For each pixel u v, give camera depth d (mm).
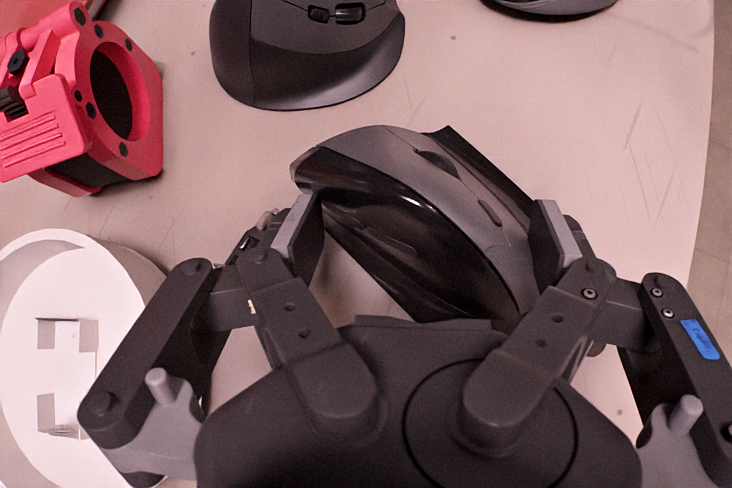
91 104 163
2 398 191
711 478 63
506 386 71
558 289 95
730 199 911
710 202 918
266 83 206
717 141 937
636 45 197
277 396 83
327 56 196
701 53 191
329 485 67
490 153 199
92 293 191
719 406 69
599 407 174
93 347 184
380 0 195
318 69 201
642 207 185
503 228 134
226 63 203
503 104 202
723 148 932
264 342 121
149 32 239
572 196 190
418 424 76
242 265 118
